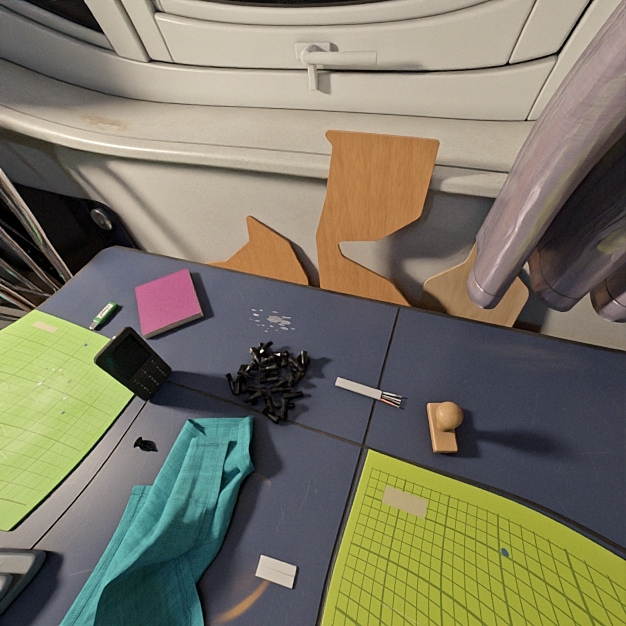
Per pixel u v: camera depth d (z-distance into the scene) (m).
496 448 0.398
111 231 0.888
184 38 0.615
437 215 0.538
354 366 0.482
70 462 0.433
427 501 0.368
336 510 0.374
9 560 0.379
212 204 0.697
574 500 0.364
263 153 0.538
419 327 0.513
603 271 0.348
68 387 0.500
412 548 0.344
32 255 1.119
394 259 0.643
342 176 0.494
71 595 0.364
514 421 0.415
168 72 0.662
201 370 0.501
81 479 0.421
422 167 0.444
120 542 0.376
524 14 0.464
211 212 0.717
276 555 0.353
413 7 0.490
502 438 0.404
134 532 0.367
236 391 0.457
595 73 0.246
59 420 0.469
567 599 0.327
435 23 0.484
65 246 1.034
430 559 0.338
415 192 0.473
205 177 0.644
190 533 0.350
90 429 0.456
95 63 0.715
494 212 0.439
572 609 0.325
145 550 0.328
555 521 0.352
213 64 0.626
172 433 0.446
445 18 0.480
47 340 0.561
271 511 0.379
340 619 0.320
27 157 0.788
